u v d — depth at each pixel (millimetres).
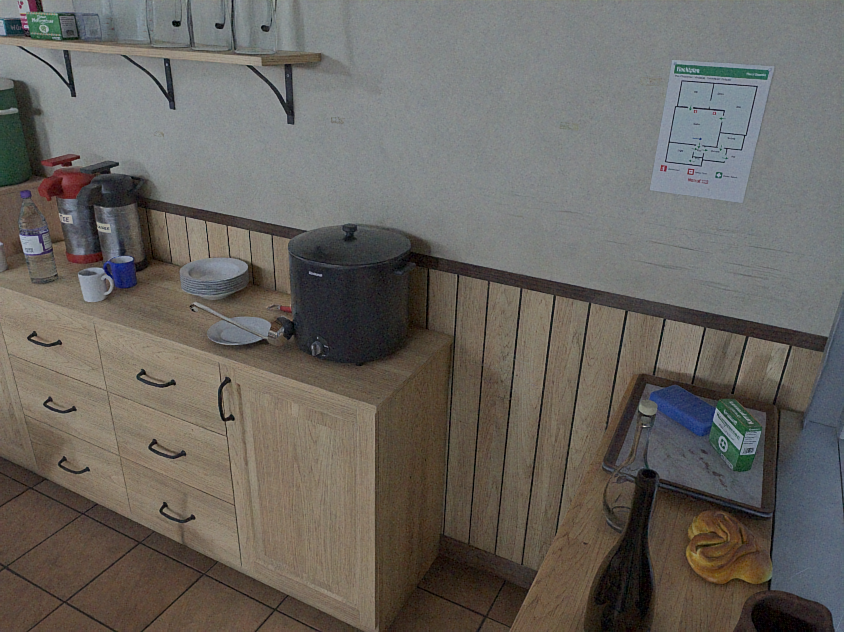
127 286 2295
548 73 1640
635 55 1536
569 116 1654
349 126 1953
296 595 2207
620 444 1448
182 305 2185
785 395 1657
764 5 1389
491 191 1821
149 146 2356
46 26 2059
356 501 1867
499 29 1656
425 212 1940
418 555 2225
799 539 1233
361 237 1844
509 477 2151
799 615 884
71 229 2442
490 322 1974
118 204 2315
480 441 2152
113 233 2353
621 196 1666
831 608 1090
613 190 1669
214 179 2271
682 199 1602
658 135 1575
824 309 1546
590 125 1639
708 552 1142
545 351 1925
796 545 1219
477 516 2274
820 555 1198
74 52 2360
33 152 2665
